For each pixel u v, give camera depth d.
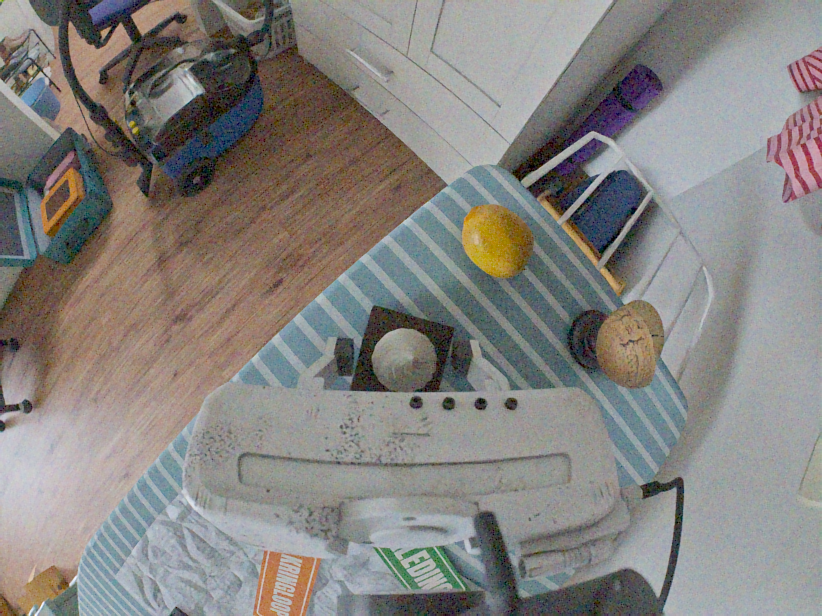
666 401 0.274
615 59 0.720
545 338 0.261
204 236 1.041
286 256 1.080
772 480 0.177
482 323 0.255
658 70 0.734
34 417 0.764
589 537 0.112
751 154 0.647
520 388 0.252
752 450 0.226
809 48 0.256
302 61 1.204
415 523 0.108
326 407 0.146
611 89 0.933
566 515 0.111
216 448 0.119
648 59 0.732
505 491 0.122
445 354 0.206
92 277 0.932
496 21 0.505
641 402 0.269
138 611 0.155
